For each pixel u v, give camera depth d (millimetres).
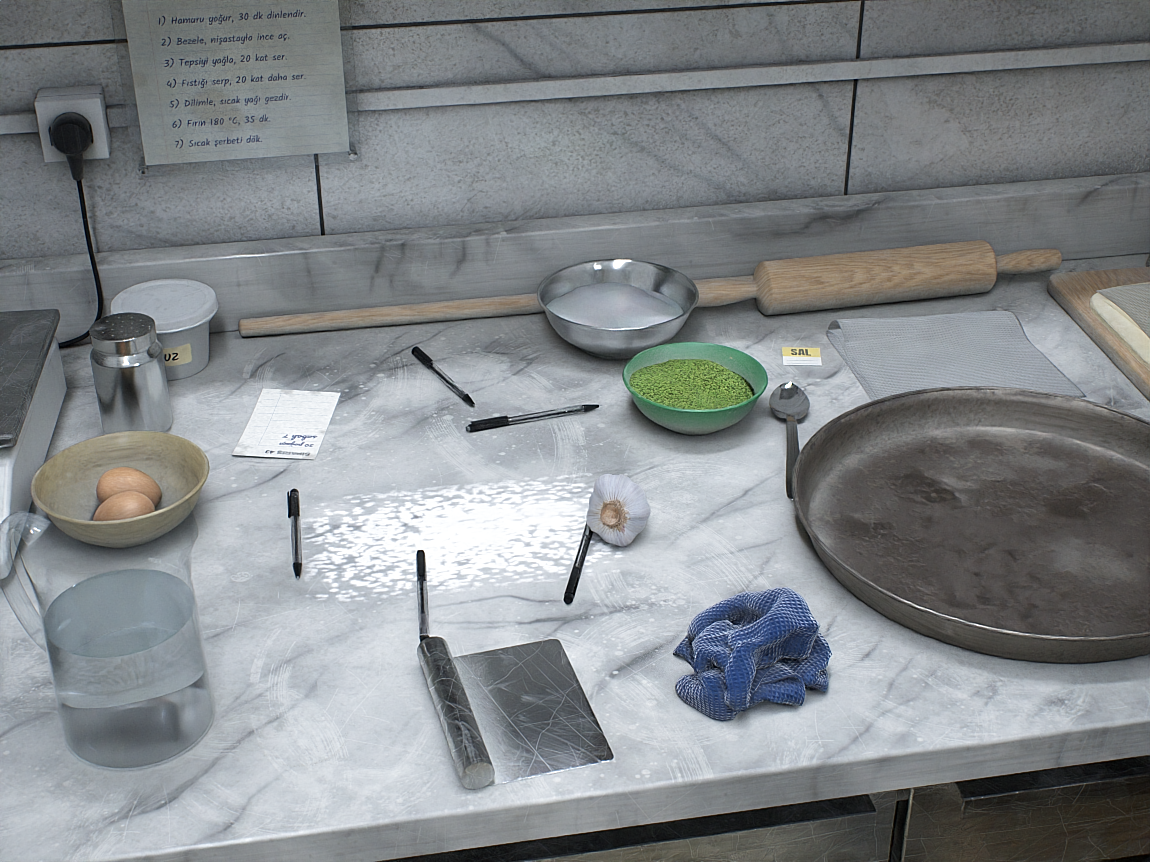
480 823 1138
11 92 1630
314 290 1755
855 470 1512
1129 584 1356
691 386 1582
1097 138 1887
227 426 1587
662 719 1212
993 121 1851
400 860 1163
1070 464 1520
